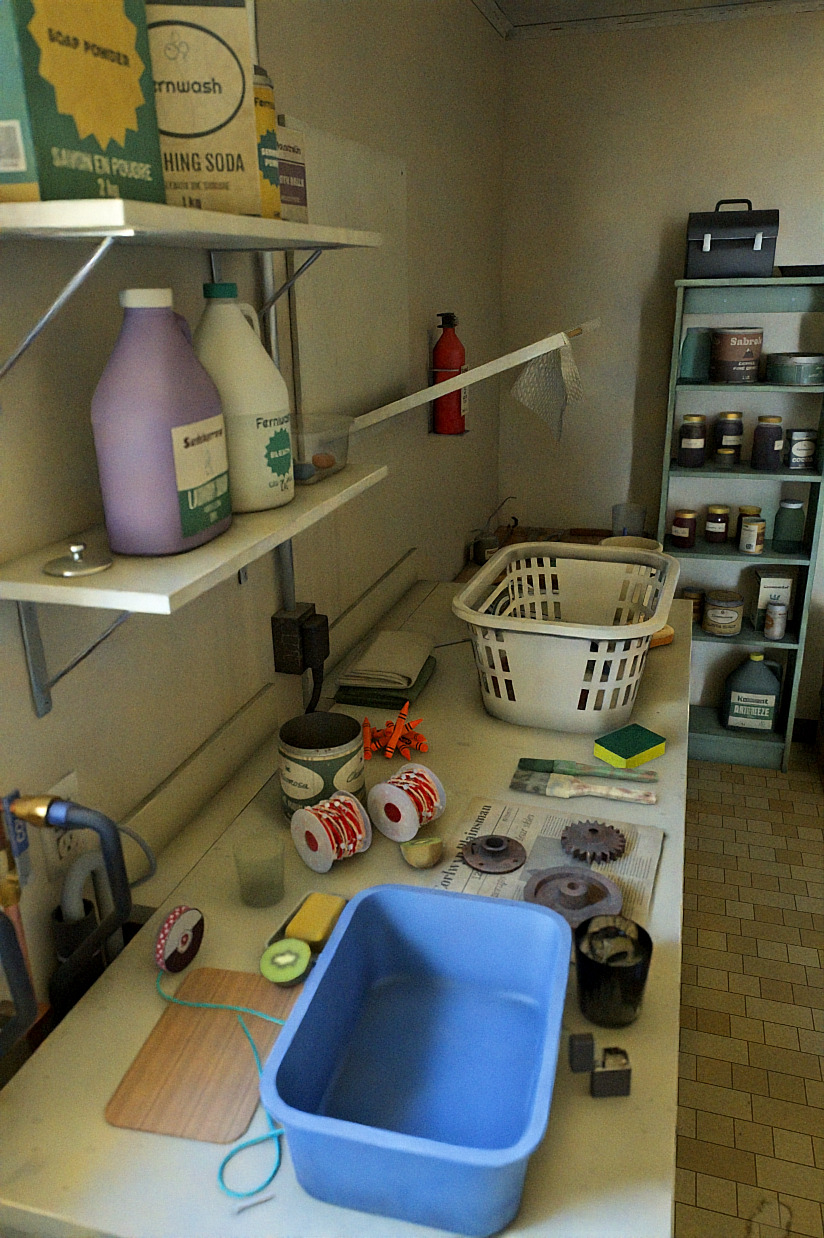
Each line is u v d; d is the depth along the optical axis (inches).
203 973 42.84
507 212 126.64
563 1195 32.46
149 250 47.39
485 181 115.86
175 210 32.72
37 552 40.13
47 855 43.23
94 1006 41.23
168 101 38.73
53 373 41.09
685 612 87.81
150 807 50.60
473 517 125.30
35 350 39.87
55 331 41.00
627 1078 35.95
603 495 135.85
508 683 71.10
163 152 39.31
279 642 65.55
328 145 66.57
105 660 46.58
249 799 57.34
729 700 132.78
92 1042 39.29
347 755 52.87
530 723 65.84
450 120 98.50
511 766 60.66
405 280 86.19
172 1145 34.58
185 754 55.14
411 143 86.58
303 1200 32.44
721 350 118.41
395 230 82.27
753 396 125.65
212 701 57.83
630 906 46.78
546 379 69.32
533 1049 38.37
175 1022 40.07
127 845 48.73
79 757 45.20
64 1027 40.11
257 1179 33.22
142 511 38.29
